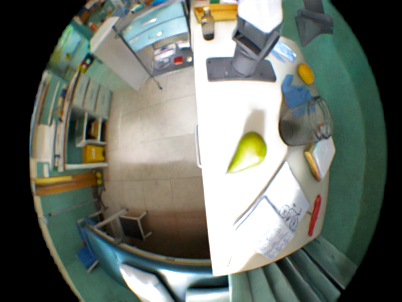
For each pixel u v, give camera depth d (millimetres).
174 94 1120
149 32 420
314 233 207
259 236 207
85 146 823
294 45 225
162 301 288
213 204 231
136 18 267
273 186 213
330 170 206
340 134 153
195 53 242
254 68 196
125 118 1154
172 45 810
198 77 239
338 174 167
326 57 118
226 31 239
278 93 227
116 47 484
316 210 202
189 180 1089
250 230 209
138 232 896
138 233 896
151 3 242
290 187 209
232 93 234
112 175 1150
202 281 372
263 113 229
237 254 224
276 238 206
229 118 233
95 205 1043
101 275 363
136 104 1147
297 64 224
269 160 226
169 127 1113
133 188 1125
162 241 1092
